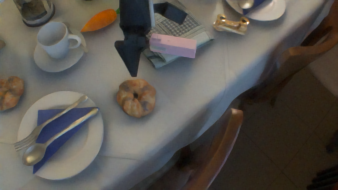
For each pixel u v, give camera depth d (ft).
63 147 1.694
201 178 1.506
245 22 2.124
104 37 2.149
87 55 2.063
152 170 2.243
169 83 1.970
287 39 2.399
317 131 4.466
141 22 1.536
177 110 1.876
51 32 1.955
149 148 1.747
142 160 1.726
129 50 1.527
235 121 1.599
